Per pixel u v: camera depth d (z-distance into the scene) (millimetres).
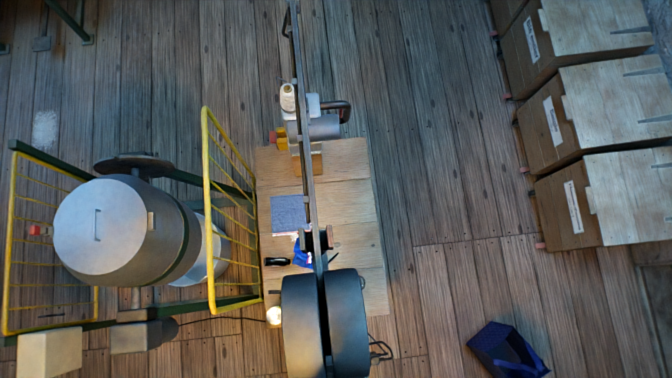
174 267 1589
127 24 2920
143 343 1439
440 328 2477
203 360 2410
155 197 1430
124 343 1437
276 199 2006
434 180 2690
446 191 2675
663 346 2468
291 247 1959
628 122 2030
